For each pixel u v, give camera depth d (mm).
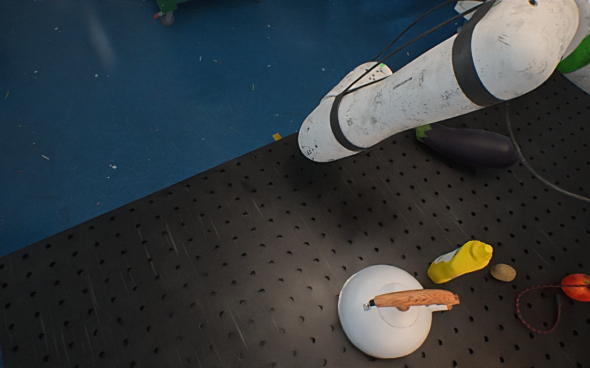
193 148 1819
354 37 2351
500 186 929
